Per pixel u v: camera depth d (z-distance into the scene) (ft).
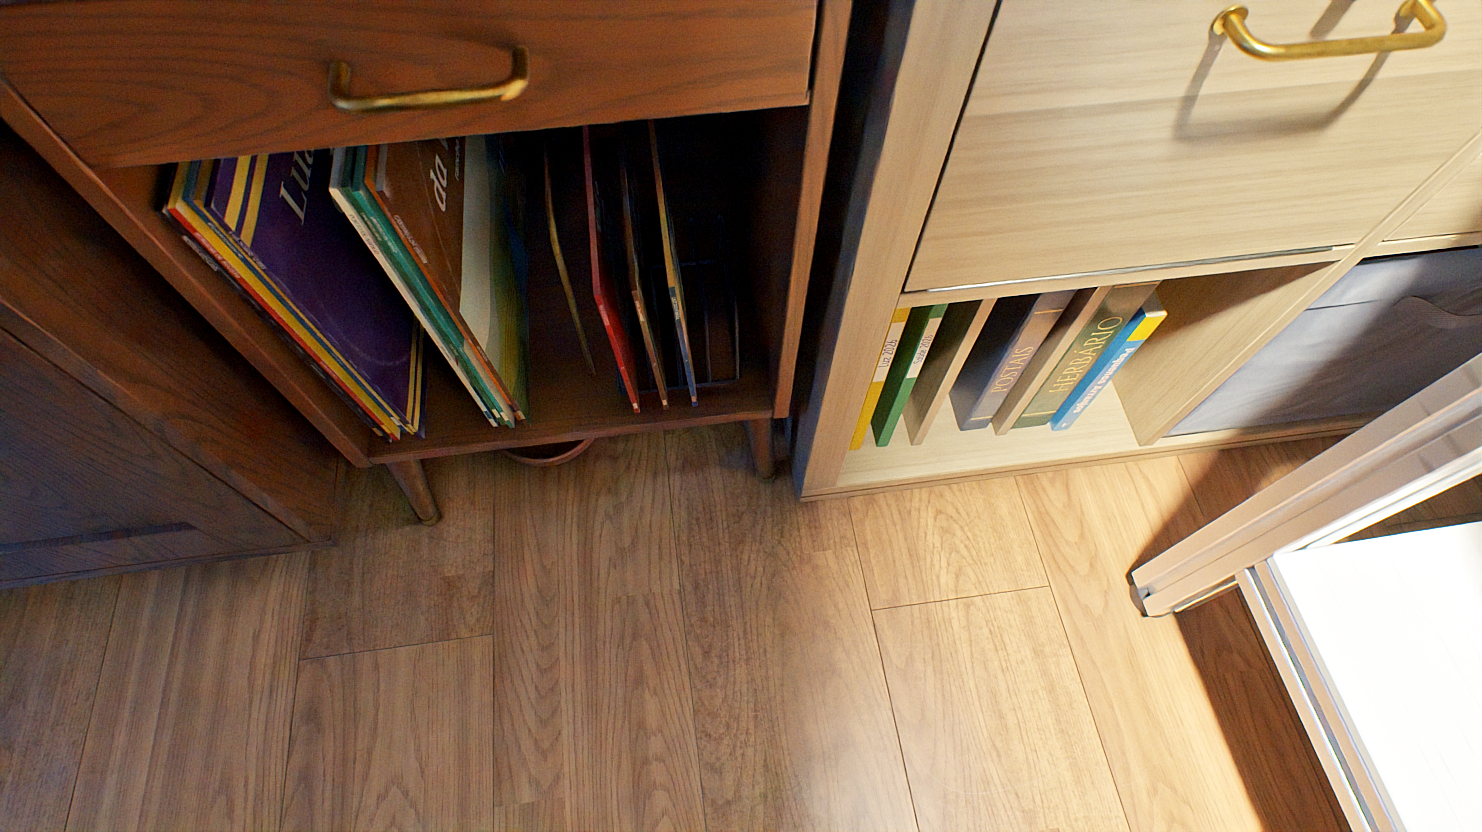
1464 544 2.108
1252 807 2.496
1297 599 2.035
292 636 2.713
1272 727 2.607
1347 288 2.148
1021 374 2.613
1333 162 1.633
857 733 2.586
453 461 3.023
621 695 2.634
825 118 1.436
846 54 1.567
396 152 1.598
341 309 1.950
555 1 1.165
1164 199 1.664
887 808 2.485
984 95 1.347
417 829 2.445
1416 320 2.392
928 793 2.506
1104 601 2.796
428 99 1.168
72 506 2.004
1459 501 2.985
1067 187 1.587
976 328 2.244
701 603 2.779
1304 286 2.099
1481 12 1.336
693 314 2.604
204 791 2.489
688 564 2.844
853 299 1.824
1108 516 2.944
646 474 3.005
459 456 3.033
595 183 2.086
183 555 2.309
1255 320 2.286
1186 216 1.727
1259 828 2.469
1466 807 1.814
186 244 1.570
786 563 2.849
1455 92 1.499
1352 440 1.801
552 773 2.522
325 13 1.133
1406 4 1.291
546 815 2.467
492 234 2.266
